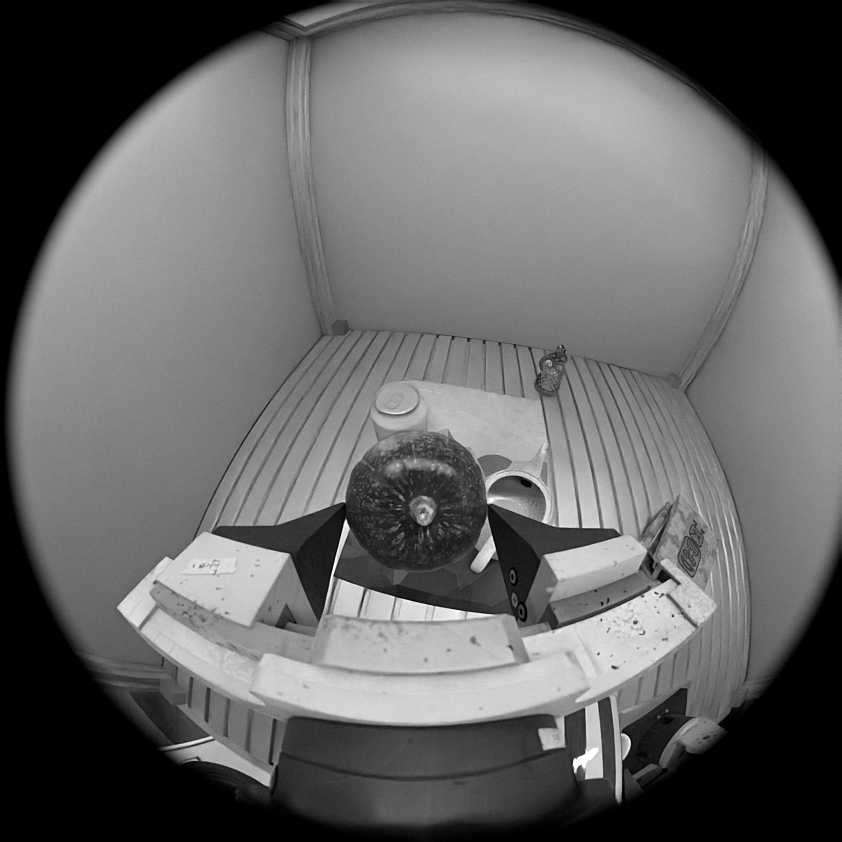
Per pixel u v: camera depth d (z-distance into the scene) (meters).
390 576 0.294
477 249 0.487
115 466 0.140
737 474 0.310
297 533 0.073
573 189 0.322
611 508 0.349
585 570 0.053
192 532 0.282
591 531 0.074
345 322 0.675
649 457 0.418
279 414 0.483
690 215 0.231
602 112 0.141
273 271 0.420
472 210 0.416
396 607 0.275
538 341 0.642
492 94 0.184
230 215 0.246
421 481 0.101
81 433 0.082
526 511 0.349
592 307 0.525
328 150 0.308
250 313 0.393
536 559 0.066
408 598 0.275
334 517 0.100
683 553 0.220
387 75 0.152
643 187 0.248
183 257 0.196
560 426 0.471
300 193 0.373
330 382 0.565
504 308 0.590
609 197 0.305
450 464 0.105
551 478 0.408
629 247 0.375
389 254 0.524
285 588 0.051
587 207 0.343
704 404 0.474
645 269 0.398
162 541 0.209
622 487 0.374
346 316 0.678
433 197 0.404
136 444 0.182
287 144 0.257
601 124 0.169
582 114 0.167
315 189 0.388
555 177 0.314
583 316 0.551
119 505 0.138
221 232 0.247
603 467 0.405
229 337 0.354
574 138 0.224
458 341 0.664
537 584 0.062
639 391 0.558
